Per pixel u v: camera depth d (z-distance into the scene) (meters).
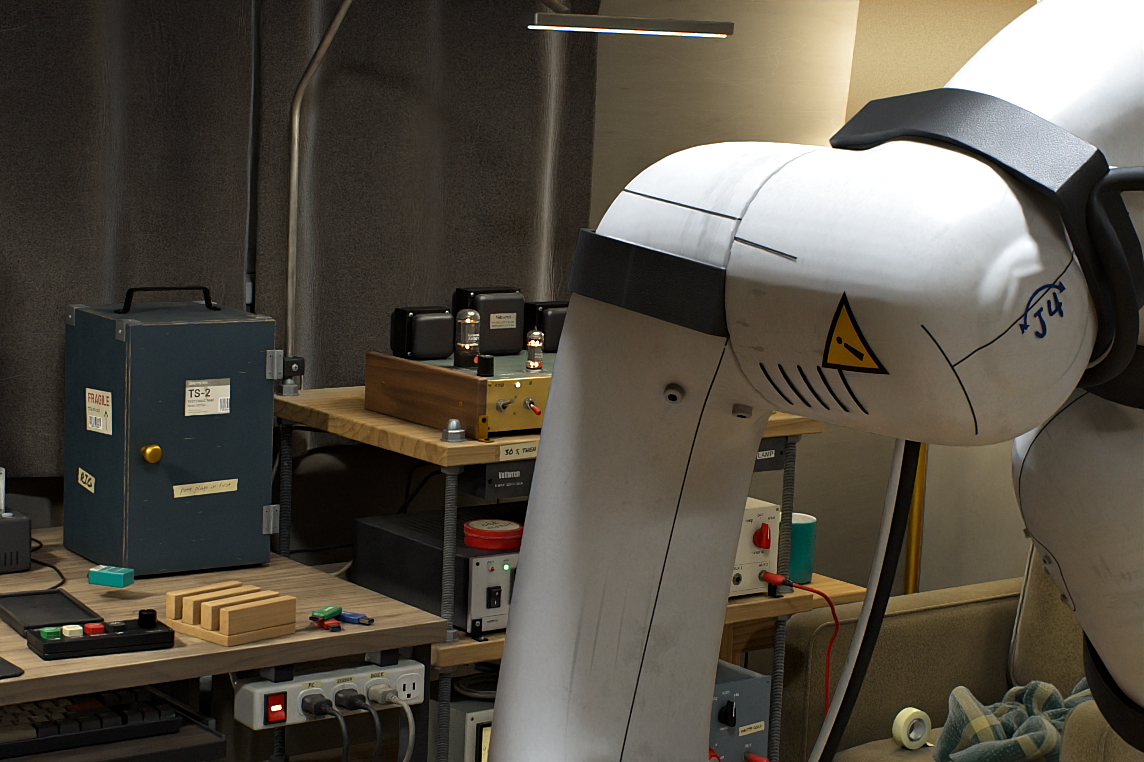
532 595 0.723
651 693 0.731
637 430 0.715
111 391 2.754
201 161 3.030
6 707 2.462
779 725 3.127
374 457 3.331
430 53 3.232
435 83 3.251
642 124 3.542
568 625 0.720
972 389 0.617
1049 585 3.425
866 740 3.373
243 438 2.805
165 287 2.829
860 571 3.964
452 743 2.831
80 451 2.841
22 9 2.870
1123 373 0.700
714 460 0.729
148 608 2.624
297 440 3.173
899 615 3.398
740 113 3.658
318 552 3.296
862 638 0.722
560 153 3.418
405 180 3.224
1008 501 3.884
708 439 0.722
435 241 3.289
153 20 3.006
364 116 3.203
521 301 2.974
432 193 3.270
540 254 3.360
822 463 3.874
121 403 2.732
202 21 3.006
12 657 2.399
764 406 0.693
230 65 3.030
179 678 2.430
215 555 2.806
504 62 3.290
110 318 2.748
